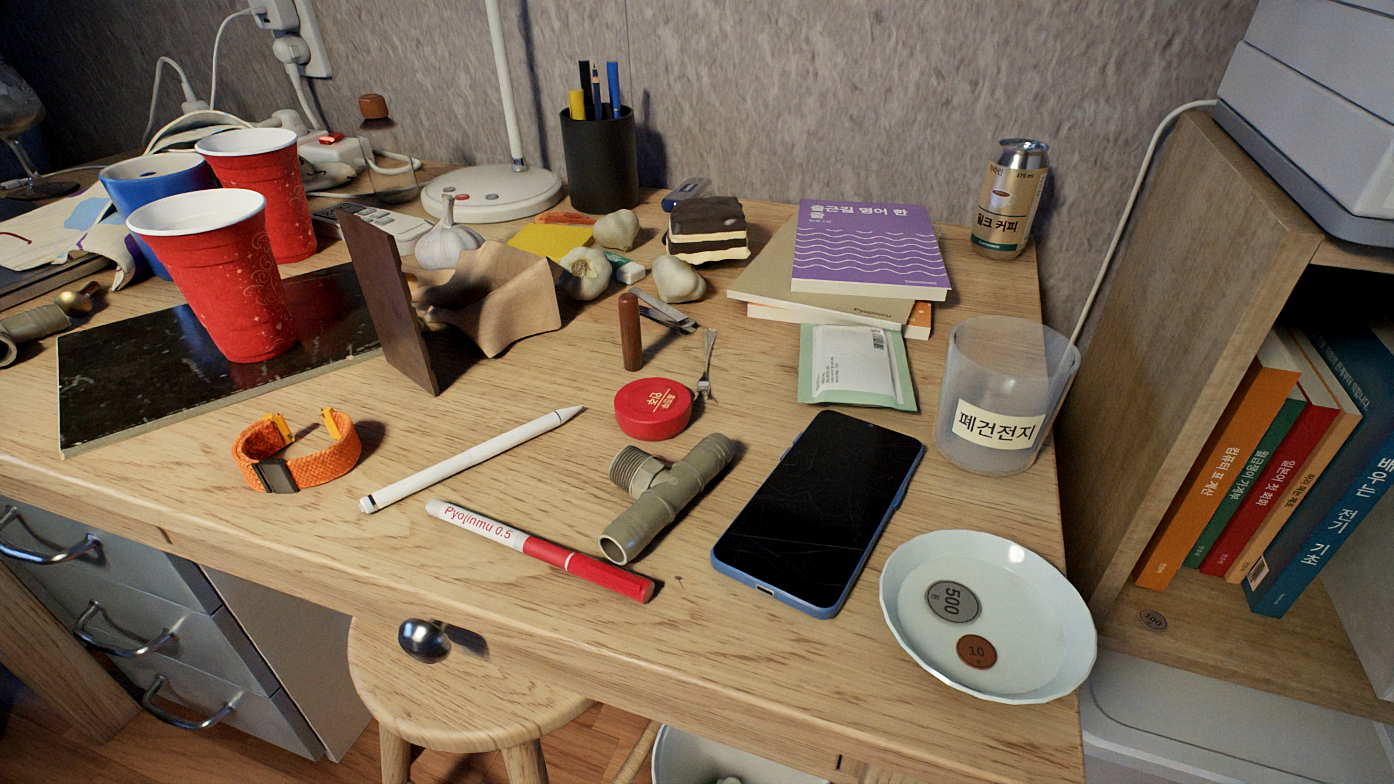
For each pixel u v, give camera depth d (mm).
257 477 388
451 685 600
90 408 455
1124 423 590
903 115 707
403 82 881
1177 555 621
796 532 360
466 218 726
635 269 612
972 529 373
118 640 917
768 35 706
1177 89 619
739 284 570
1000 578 339
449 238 597
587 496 394
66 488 415
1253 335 421
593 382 488
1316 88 416
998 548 343
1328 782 692
